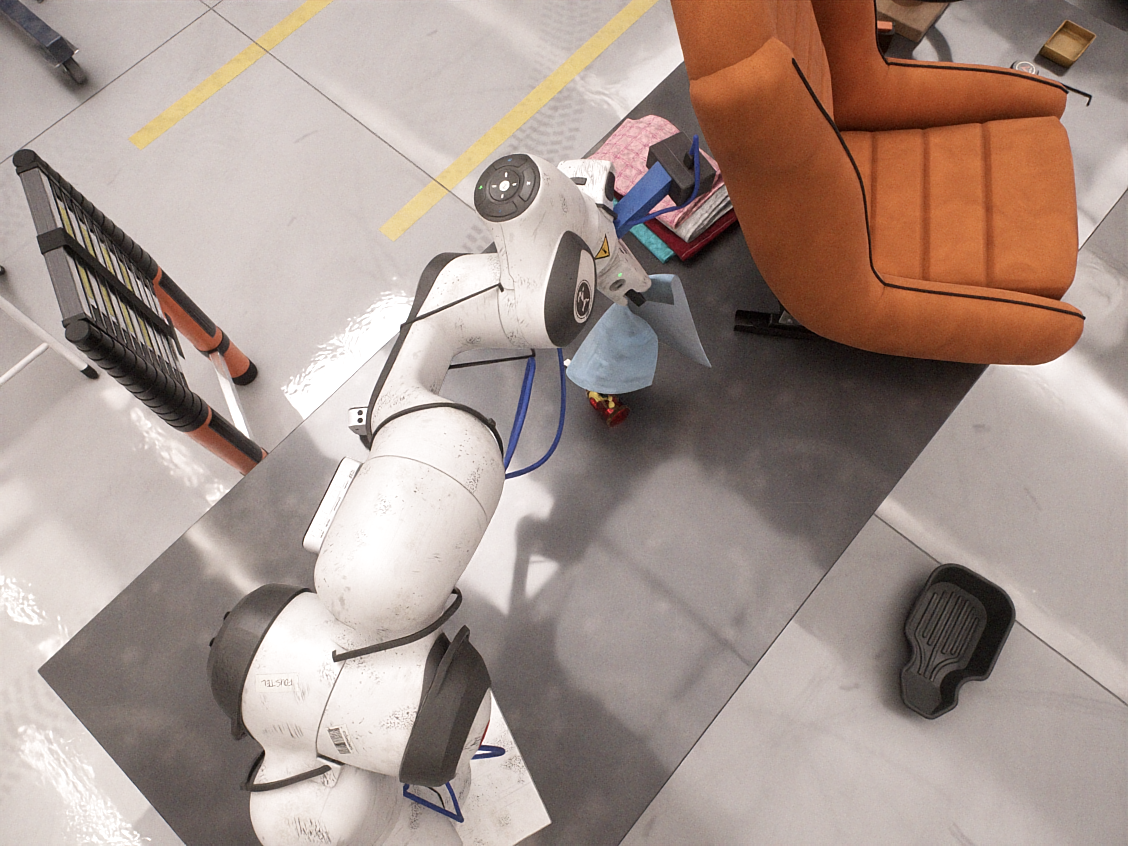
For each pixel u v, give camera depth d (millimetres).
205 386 2241
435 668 554
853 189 983
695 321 1419
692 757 1878
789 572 1260
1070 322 1178
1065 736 1880
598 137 2515
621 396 1371
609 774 1163
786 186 956
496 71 2616
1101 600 1986
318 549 1225
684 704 1194
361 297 2331
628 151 1474
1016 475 2102
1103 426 2145
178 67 2647
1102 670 1929
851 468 1317
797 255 1086
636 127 1502
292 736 560
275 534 1298
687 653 1220
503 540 1287
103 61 2661
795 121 837
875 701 1914
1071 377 2196
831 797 1843
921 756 1870
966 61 1609
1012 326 1177
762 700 1919
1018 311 1169
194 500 2124
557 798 1153
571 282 719
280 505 1315
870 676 1934
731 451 1332
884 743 1881
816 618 1984
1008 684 1922
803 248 1071
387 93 2593
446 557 551
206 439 1658
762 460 1325
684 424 1351
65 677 1227
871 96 1347
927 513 2071
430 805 800
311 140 2533
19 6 2484
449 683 553
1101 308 2267
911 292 1180
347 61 2643
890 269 1290
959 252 1263
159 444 2182
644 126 1498
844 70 1297
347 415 1369
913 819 1825
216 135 2547
